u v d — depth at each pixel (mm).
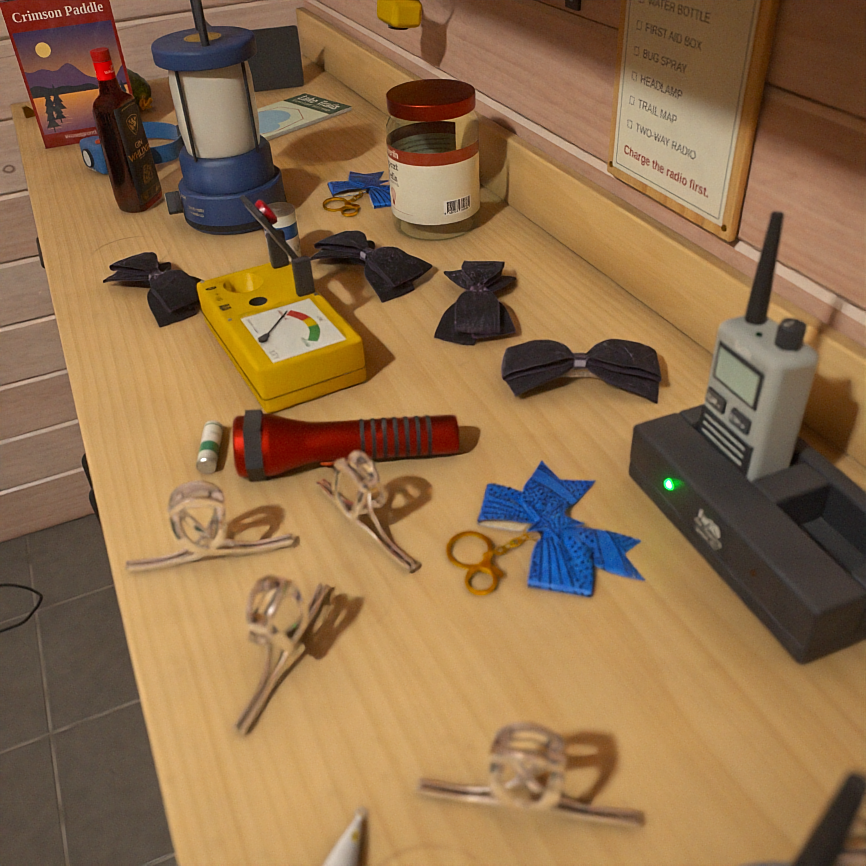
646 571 537
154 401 708
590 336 752
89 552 1819
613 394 684
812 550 479
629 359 674
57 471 1810
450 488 607
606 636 500
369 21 1243
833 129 562
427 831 414
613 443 637
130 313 826
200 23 829
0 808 1374
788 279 640
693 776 429
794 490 518
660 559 544
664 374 702
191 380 730
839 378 597
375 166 1089
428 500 598
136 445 663
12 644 1635
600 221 814
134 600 539
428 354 743
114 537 585
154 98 1366
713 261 692
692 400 673
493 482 609
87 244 952
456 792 427
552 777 386
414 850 407
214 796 434
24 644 1634
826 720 450
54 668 1586
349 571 550
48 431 1750
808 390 502
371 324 787
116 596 1718
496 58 940
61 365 1683
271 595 483
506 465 623
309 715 468
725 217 666
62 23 1125
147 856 1302
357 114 1252
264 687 479
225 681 488
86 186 1087
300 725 464
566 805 416
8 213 1487
